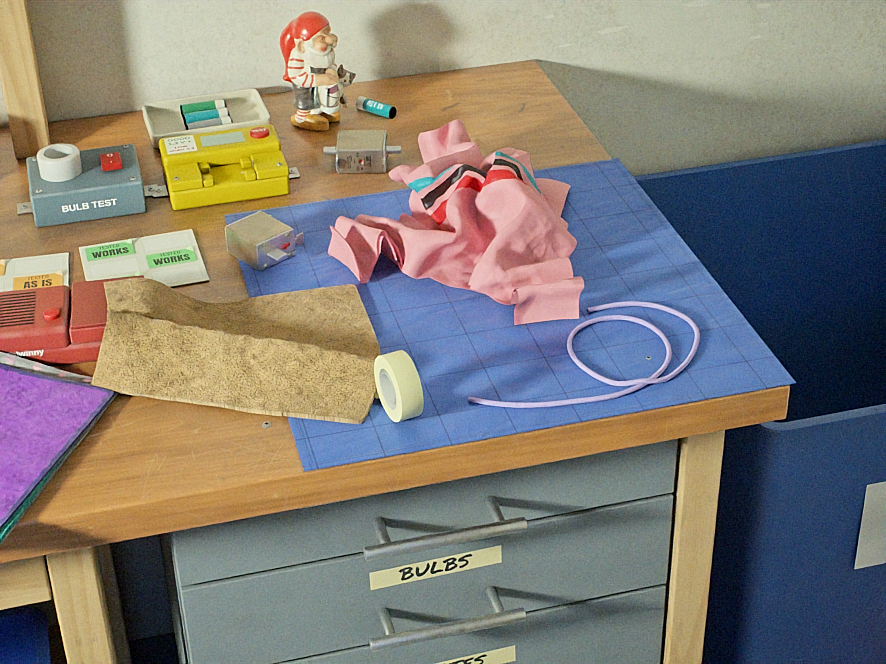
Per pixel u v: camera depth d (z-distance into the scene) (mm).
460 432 1260
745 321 1386
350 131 1653
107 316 1333
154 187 1616
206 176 1574
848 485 1595
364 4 1781
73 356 1347
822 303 2130
